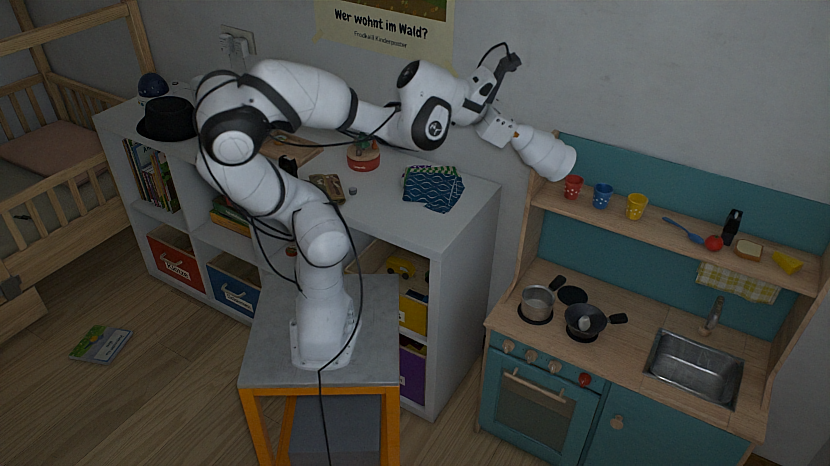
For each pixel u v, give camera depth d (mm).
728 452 1455
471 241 1748
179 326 2393
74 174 2276
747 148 1407
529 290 1701
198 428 2026
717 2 1278
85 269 2656
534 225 1730
